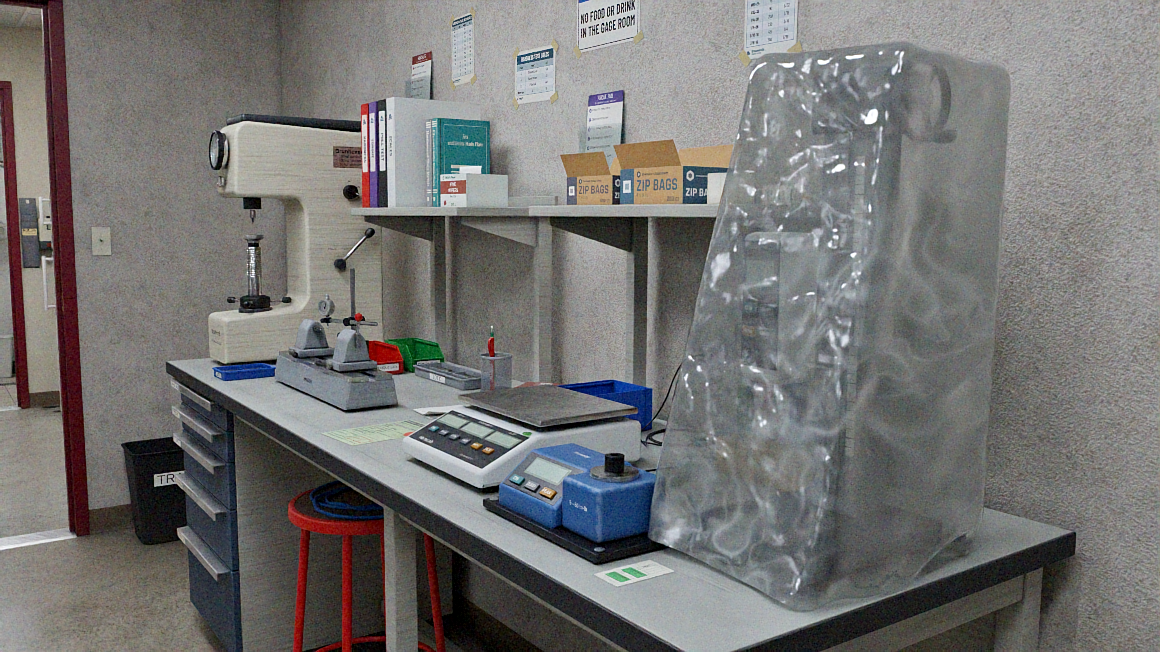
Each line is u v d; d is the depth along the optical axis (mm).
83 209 3817
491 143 2756
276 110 4217
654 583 1187
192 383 2688
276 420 2113
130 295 3949
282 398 2368
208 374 2715
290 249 3028
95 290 3871
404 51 3186
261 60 4159
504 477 1563
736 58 1940
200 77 4022
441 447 1679
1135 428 1345
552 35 2471
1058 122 1408
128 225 3919
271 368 2674
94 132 3813
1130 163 1328
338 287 2977
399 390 2489
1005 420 1507
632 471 1329
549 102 2501
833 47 1738
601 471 1328
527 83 2580
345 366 2262
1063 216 1411
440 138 2542
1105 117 1352
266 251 4253
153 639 2970
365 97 3470
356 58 3517
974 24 1508
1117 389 1362
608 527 1279
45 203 6441
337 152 2933
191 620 3113
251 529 2616
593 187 1939
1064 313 1419
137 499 3782
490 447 1613
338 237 2962
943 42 1555
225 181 2840
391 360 2806
